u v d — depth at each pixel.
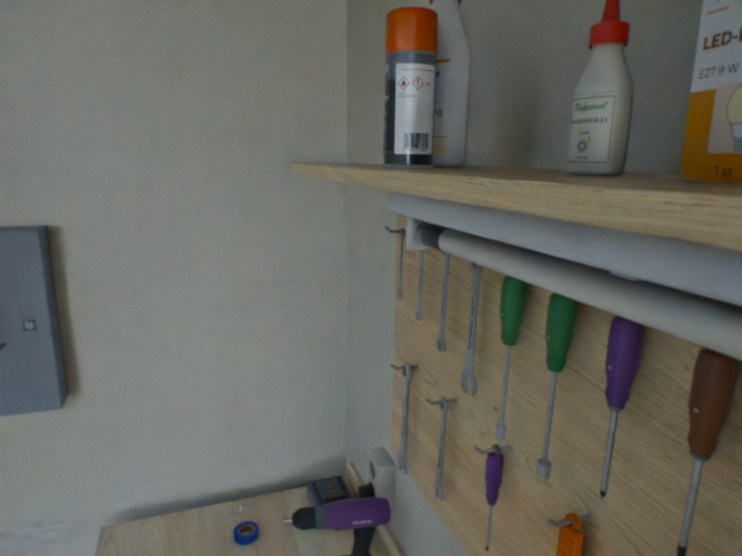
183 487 1.469
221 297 1.387
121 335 1.324
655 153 0.502
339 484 1.459
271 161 1.353
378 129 1.180
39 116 1.164
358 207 1.349
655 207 0.225
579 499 0.591
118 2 1.166
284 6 1.282
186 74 1.243
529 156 0.681
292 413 1.531
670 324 0.288
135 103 1.221
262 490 1.553
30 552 1.368
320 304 1.485
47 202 1.206
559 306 0.552
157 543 1.293
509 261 0.427
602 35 0.384
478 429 0.792
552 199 0.286
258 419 1.499
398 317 1.063
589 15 0.568
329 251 1.459
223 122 1.294
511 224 0.382
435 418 0.931
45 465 1.332
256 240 1.385
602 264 0.302
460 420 0.844
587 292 0.345
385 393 1.253
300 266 1.441
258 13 1.266
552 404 0.586
